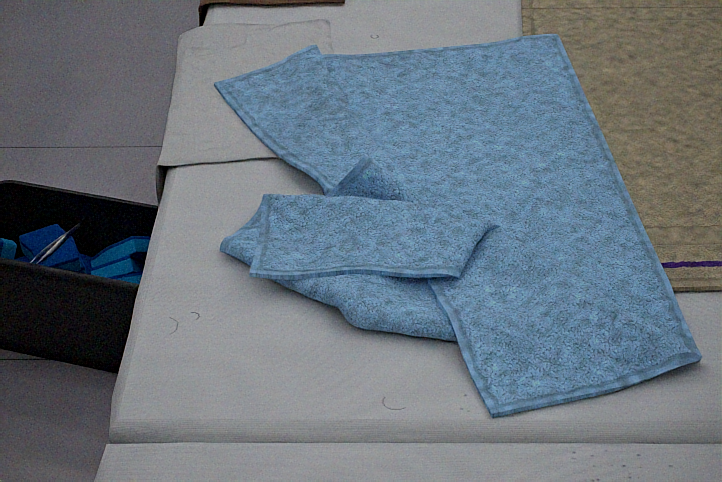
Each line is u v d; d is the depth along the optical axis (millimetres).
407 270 1292
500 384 1211
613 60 1576
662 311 1272
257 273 1300
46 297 2486
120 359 2522
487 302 1274
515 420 1188
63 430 2452
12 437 2444
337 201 1361
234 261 1353
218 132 1502
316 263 1314
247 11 1693
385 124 1500
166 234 1386
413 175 1432
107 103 3191
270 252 1329
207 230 1389
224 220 1399
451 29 1648
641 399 1202
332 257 1318
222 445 1179
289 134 1480
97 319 2480
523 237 1351
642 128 1479
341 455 1166
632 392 1209
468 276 1302
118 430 1203
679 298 1294
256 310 1299
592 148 1449
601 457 1155
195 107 1534
